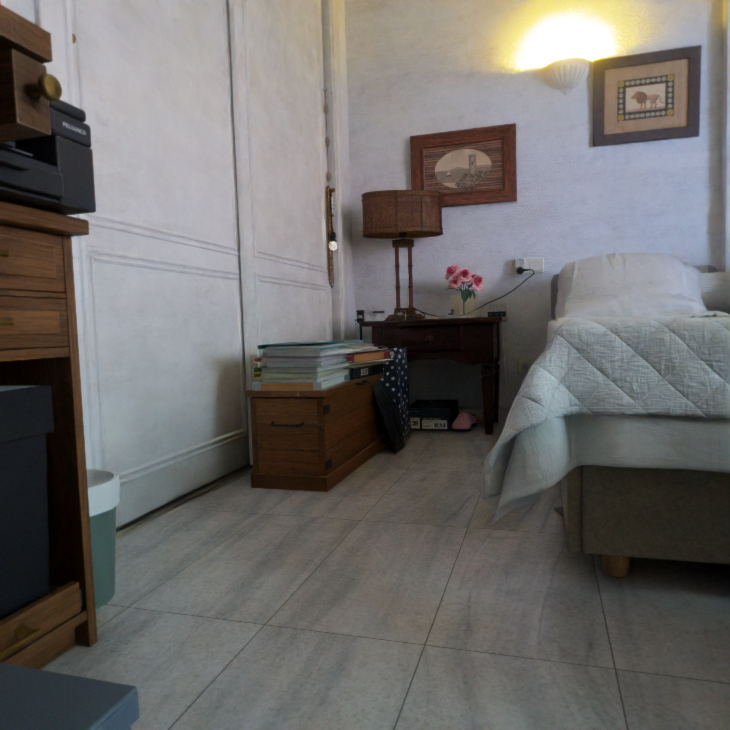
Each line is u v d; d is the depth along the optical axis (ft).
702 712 2.672
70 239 3.298
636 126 9.829
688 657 3.106
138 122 5.751
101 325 5.236
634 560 4.370
